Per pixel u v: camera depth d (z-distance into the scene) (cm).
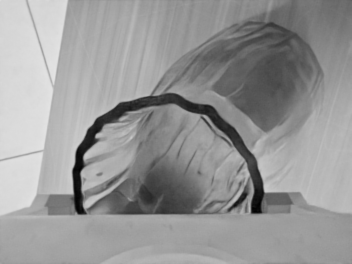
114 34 45.0
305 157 43.5
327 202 43.8
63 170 48.1
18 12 159.8
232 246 19.1
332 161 43.1
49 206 24.9
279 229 20.2
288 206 25.0
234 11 42.7
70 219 21.0
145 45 44.6
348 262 18.2
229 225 20.5
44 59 160.9
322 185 43.6
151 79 45.0
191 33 43.7
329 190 43.6
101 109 46.4
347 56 41.5
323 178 43.5
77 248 19.0
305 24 41.7
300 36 42.0
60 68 46.5
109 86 45.9
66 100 46.9
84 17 45.3
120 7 44.5
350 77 41.7
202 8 43.1
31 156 167.0
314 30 41.7
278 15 42.0
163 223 20.7
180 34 43.9
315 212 23.9
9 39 161.8
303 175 43.8
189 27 43.6
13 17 160.4
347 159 42.8
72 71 46.3
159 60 44.6
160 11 43.9
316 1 41.3
